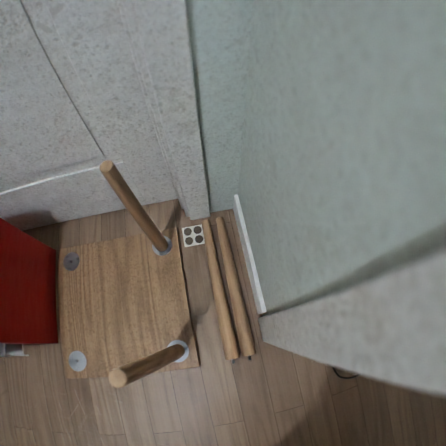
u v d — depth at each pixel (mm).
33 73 318
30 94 350
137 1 221
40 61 305
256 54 305
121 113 456
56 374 583
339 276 208
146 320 651
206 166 578
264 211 447
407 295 107
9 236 519
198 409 573
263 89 313
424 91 88
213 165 580
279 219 364
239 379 609
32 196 605
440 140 87
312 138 213
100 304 662
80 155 530
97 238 761
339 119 164
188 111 400
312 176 229
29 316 530
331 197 201
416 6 72
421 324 97
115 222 784
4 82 307
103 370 587
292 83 224
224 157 561
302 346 298
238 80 379
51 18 255
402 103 104
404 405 557
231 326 643
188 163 529
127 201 454
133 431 536
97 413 549
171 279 699
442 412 530
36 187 577
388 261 139
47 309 618
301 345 302
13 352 502
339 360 193
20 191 570
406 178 114
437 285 87
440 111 83
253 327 667
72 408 546
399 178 119
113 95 413
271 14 223
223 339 626
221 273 727
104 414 549
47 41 284
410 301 105
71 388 571
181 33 273
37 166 515
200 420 560
